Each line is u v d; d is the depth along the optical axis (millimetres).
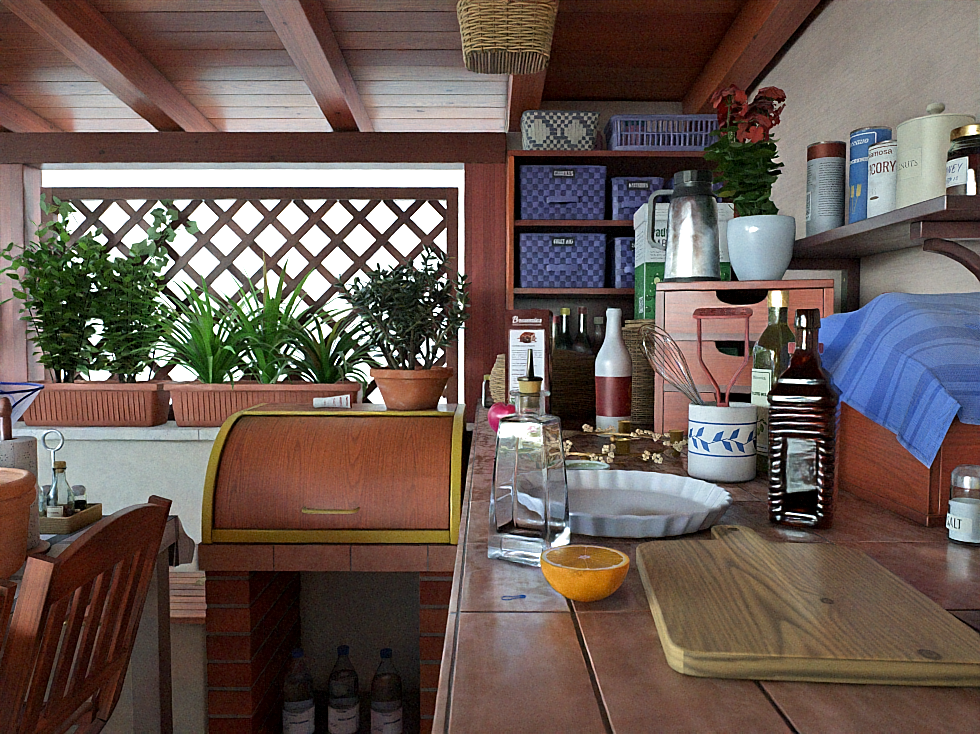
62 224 2594
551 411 1819
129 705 2097
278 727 2205
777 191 2098
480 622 578
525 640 544
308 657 2485
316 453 1987
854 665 471
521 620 582
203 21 2090
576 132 2366
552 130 2362
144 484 2456
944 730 417
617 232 2513
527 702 452
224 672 1947
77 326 2509
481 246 2614
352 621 2480
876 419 952
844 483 1064
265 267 2451
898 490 923
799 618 538
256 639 1996
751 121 1397
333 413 2161
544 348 1659
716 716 434
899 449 921
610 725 427
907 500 903
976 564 722
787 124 2026
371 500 1929
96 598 1389
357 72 2424
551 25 1583
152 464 2453
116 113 2768
